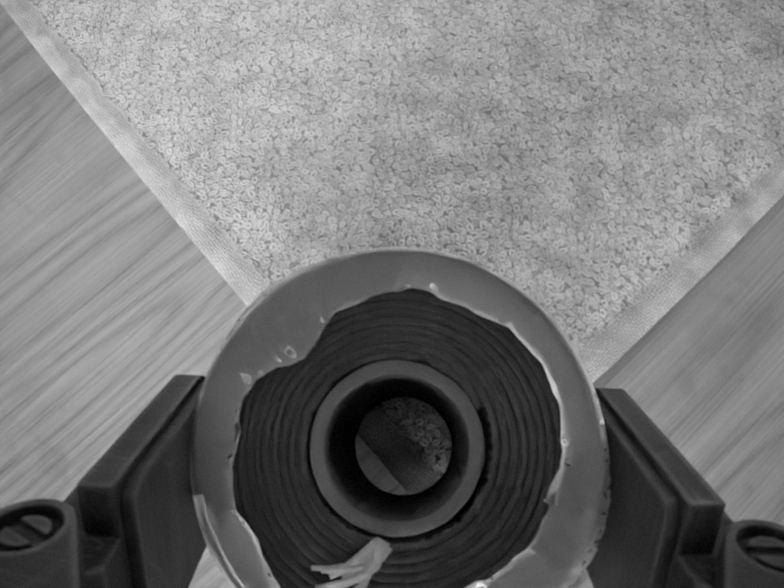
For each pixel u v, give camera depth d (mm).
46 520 68
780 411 144
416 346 98
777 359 148
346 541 91
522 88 167
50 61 180
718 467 142
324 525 91
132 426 86
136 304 161
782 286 153
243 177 165
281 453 95
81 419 154
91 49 180
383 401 145
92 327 160
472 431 94
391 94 169
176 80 175
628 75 167
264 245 159
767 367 148
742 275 154
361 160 164
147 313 160
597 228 155
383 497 125
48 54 180
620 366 150
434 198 160
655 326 152
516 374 96
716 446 143
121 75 176
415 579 89
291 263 157
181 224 162
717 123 161
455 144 164
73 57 179
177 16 181
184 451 92
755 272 154
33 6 186
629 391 148
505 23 173
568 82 167
